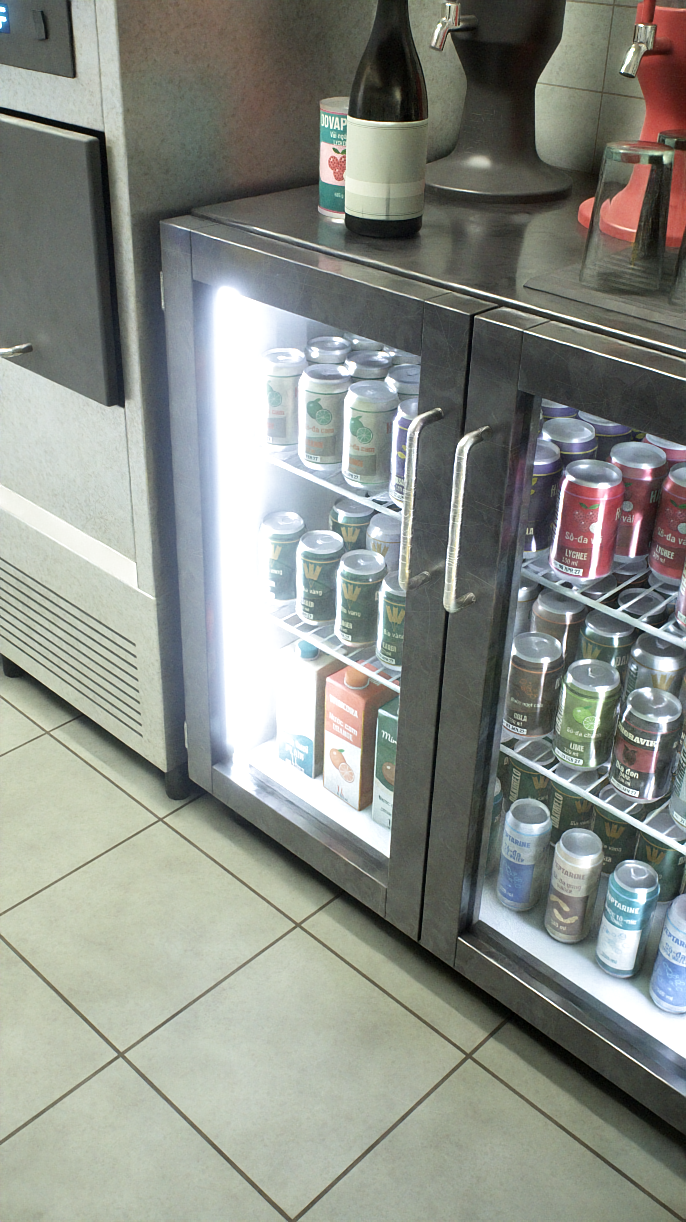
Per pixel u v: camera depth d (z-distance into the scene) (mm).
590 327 1040
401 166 1222
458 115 1655
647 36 1172
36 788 1861
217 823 1803
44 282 1453
